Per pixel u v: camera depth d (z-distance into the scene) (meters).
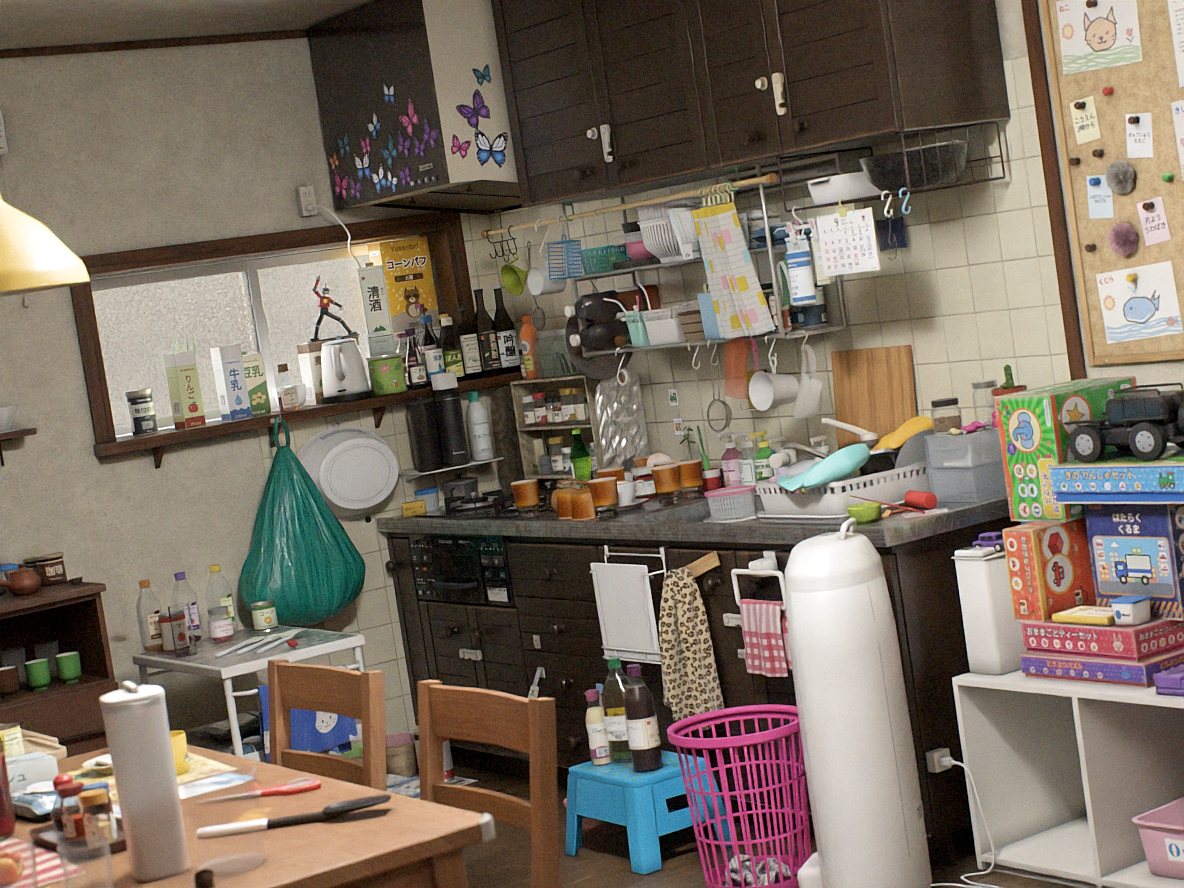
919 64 5.126
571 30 6.108
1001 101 5.271
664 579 5.687
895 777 4.815
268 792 3.714
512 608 6.486
